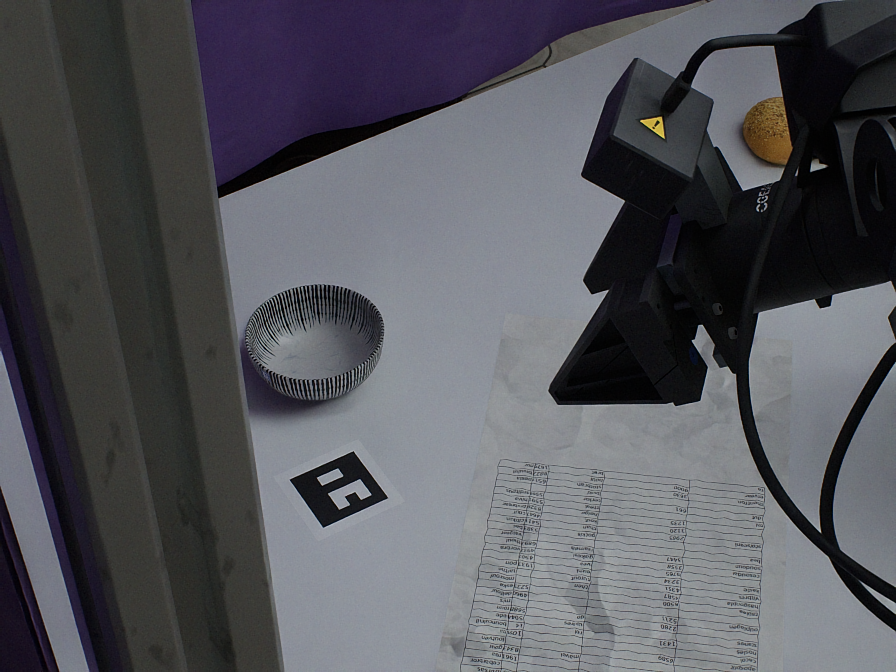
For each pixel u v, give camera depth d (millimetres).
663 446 1312
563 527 1259
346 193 1526
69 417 265
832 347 1384
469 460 1306
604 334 910
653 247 977
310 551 1248
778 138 1526
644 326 868
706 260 885
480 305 1424
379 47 1544
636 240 976
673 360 879
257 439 1325
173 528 304
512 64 1646
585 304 1423
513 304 1424
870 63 824
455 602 1214
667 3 1711
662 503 1273
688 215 884
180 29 233
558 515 1267
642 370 916
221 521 299
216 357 274
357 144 1574
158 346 275
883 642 1185
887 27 839
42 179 235
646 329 869
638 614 1204
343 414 1341
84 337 256
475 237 1483
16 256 245
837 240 850
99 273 251
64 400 263
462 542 1251
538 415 1336
